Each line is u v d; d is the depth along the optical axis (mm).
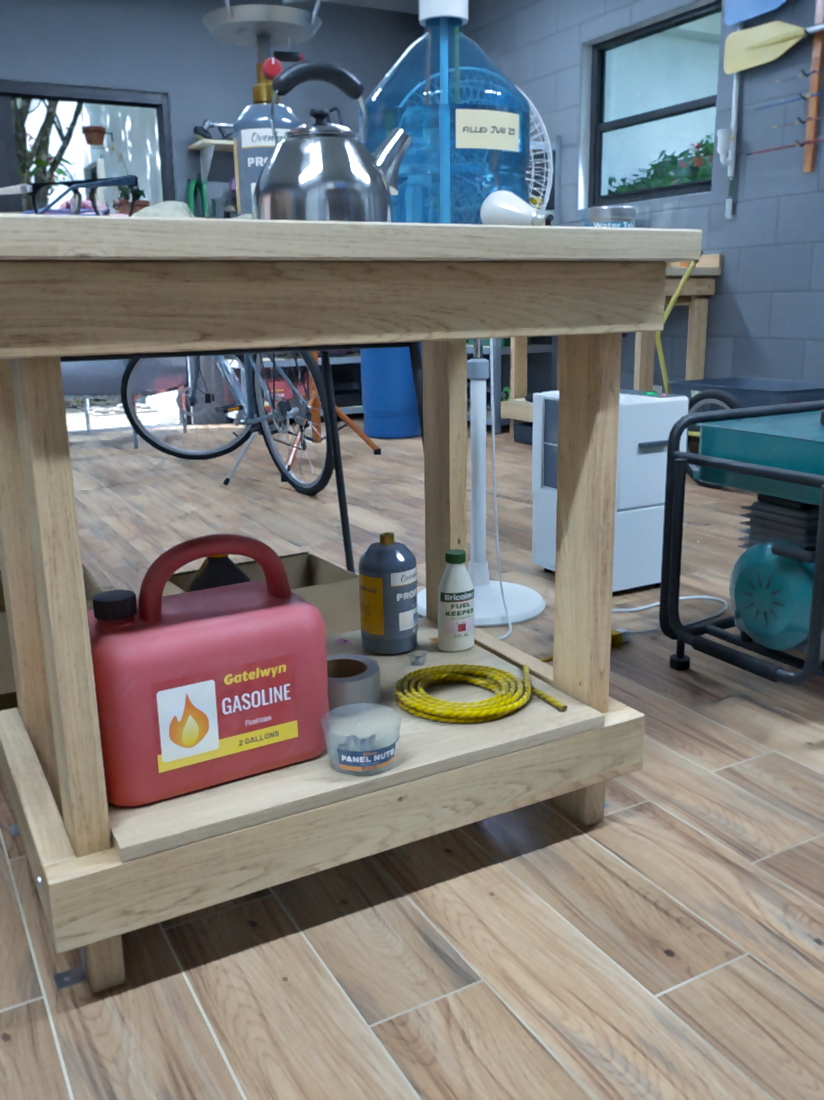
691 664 2100
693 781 1596
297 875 1184
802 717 1829
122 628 1155
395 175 1151
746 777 1606
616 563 2535
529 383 6048
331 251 1006
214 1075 1007
